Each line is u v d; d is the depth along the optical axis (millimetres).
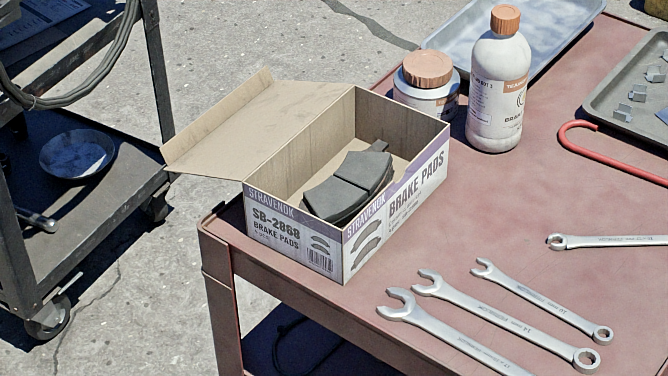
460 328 966
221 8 2843
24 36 1772
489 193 1101
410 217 1076
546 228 1061
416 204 1078
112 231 2209
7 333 2005
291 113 1105
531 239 1050
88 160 2099
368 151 1114
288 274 1013
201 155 1084
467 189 1106
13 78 1689
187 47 2708
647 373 924
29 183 2070
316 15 2810
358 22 2782
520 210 1081
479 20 1316
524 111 1203
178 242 2181
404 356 960
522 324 960
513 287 996
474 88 1107
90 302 2061
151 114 2503
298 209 979
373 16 2803
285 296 1034
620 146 1154
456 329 965
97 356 1961
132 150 2141
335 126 1121
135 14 1777
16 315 1866
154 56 1921
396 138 1128
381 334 963
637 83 1235
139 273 2117
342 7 2837
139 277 2109
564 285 1003
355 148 1156
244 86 1158
